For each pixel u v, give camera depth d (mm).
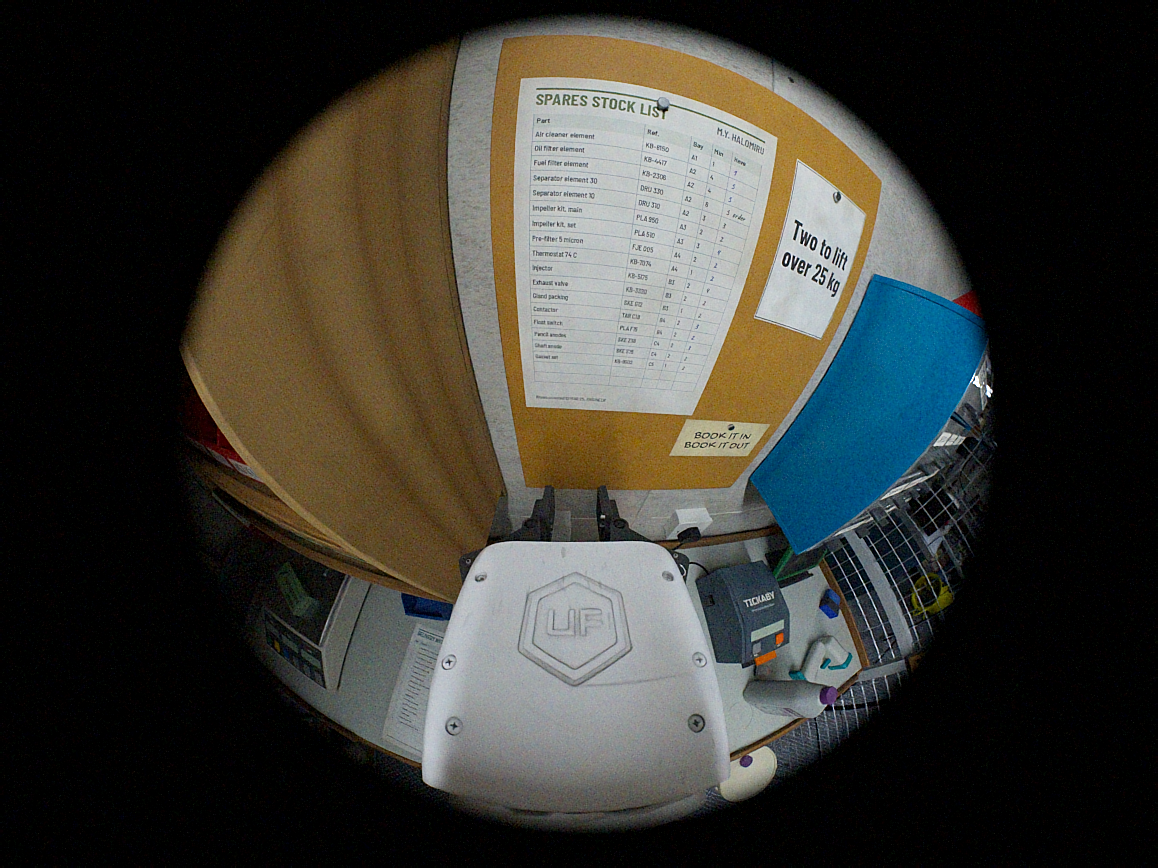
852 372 183
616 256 150
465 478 212
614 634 58
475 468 237
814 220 110
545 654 50
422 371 136
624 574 81
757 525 563
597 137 93
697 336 192
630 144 95
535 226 134
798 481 263
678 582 78
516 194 118
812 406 247
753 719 203
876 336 145
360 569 178
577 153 100
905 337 109
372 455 95
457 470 195
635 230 137
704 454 305
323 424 66
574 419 256
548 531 141
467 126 83
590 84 63
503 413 262
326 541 77
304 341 52
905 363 113
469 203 125
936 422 81
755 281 156
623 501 406
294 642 160
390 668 254
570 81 61
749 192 108
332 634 222
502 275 156
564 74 57
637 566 85
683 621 61
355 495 82
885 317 128
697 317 180
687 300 171
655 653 51
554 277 159
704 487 367
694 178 108
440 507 163
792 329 181
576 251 147
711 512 464
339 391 73
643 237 140
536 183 113
